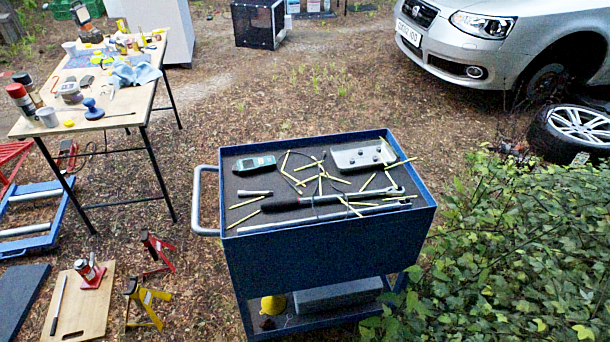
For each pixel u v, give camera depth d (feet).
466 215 7.019
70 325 5.714
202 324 5.801
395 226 3.891
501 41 8.685
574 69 10.281
